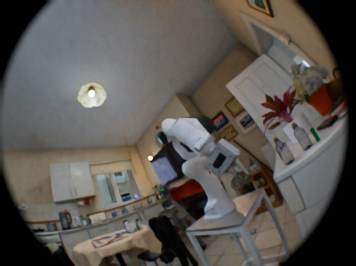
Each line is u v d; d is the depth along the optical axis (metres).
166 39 1.516
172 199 2.540
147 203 2.706
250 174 1.708
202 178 0.702
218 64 2.335
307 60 0.608
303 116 0.434
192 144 0.465
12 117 1.064
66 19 0.765
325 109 0.370
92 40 1.109
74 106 1.683
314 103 0.422
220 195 0.646
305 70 0.426
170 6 1.143
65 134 2.019
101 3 0.827
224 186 1.778
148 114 2.754
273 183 1.527
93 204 2.015
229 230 0.435
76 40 1.008
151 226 1.298
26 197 1.190
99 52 1.268
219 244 1.261
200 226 0.595
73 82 1.385
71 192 1.671
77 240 1.110
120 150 3.208
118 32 1.182
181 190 2.343
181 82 2.366
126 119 2.555
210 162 0.460
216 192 0.657
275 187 1.488
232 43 1.986
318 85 0.363
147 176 3.200
